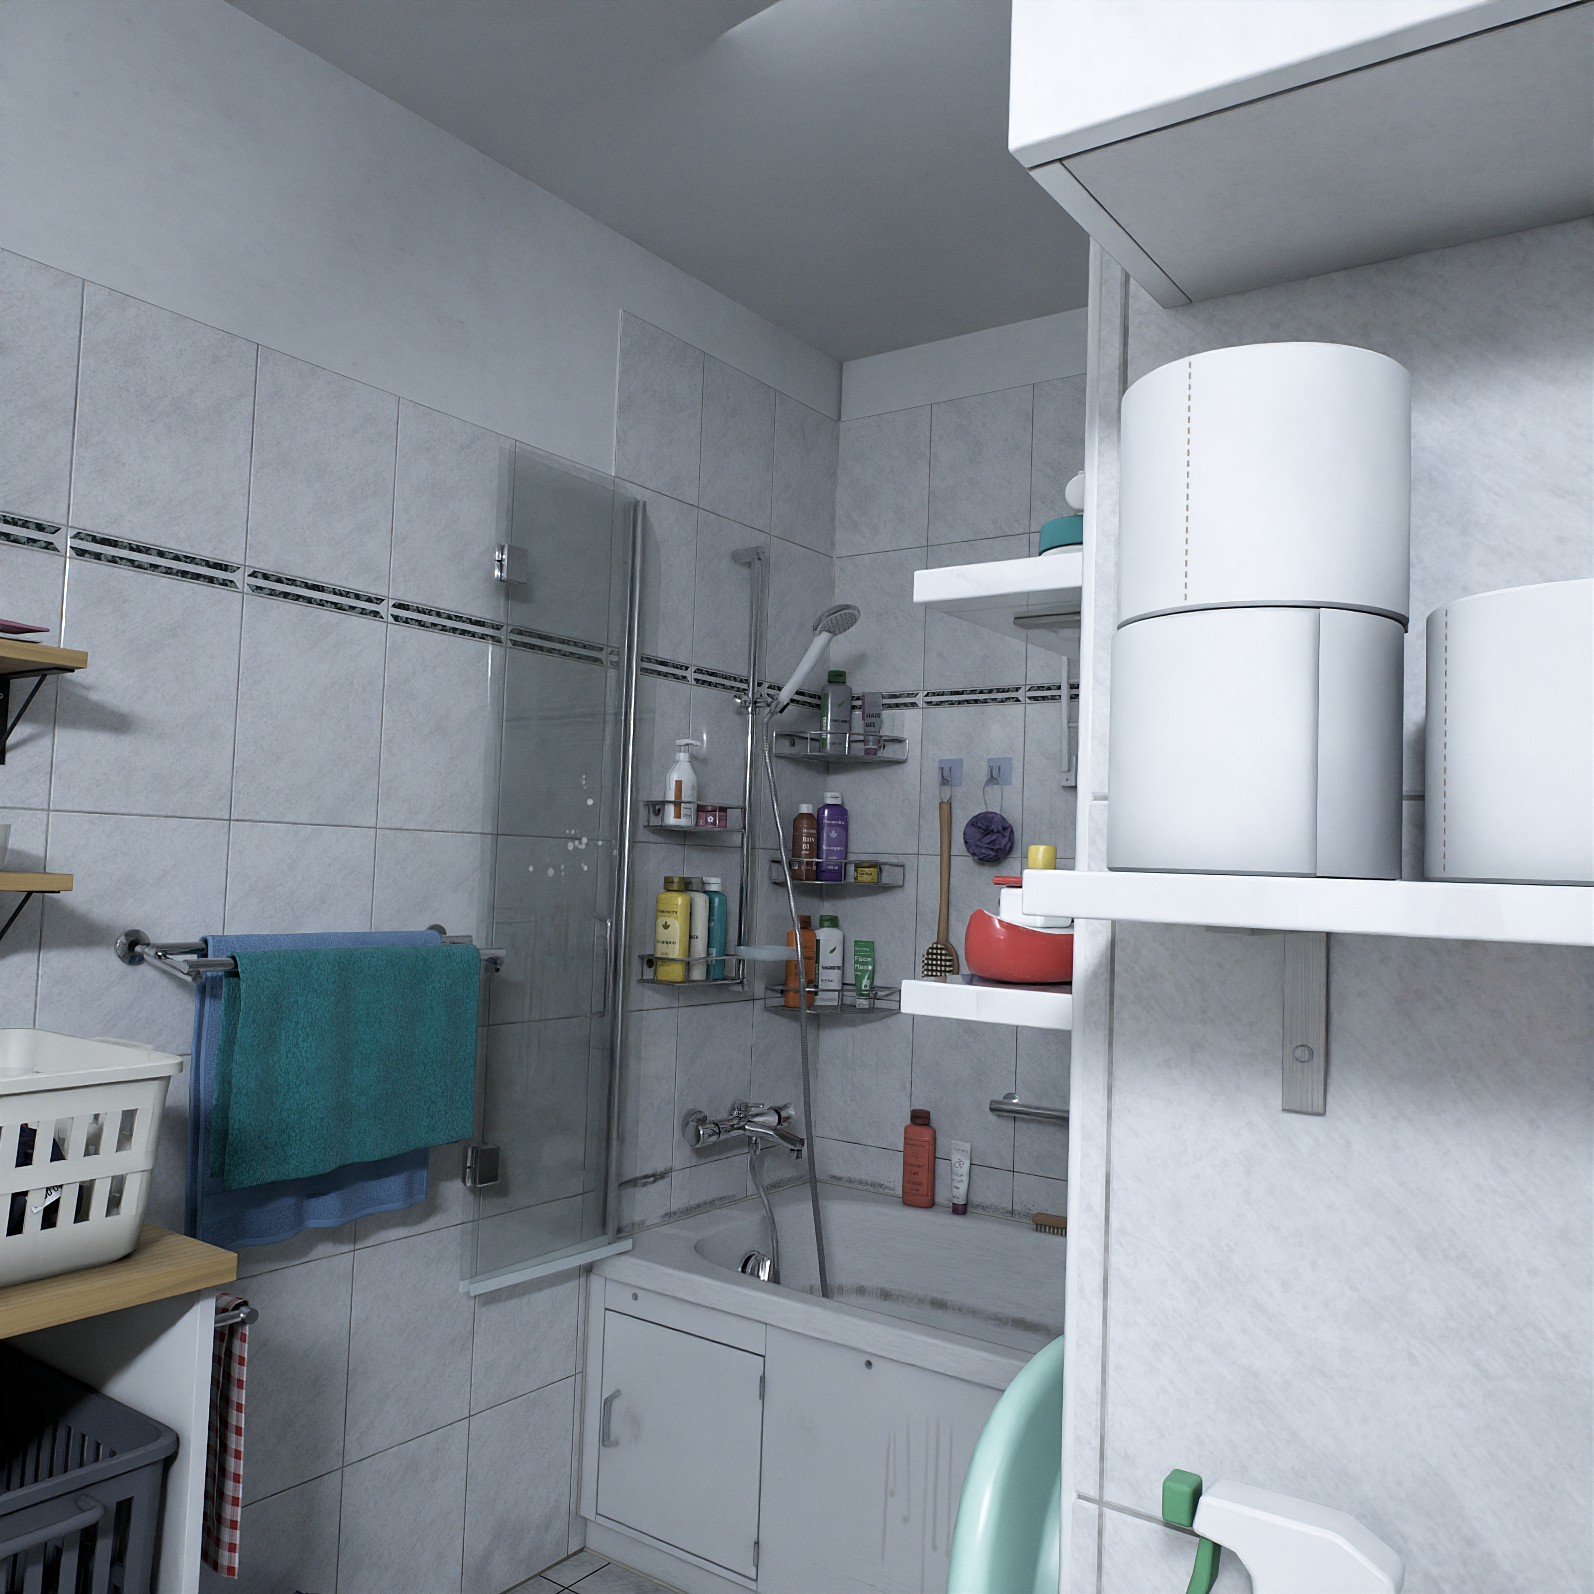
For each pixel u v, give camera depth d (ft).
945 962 9.478
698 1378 7.661
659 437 8.787
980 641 9.649
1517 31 1.396
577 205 8.176
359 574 6.892
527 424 7.876
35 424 5.596
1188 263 1.946
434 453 7.288
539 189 7.961
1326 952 1.894
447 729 7.353
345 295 6.861
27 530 5.568
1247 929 1.618
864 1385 7.026
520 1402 7.765
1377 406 1.623
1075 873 1.648
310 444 6.661
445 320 7.385
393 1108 6.342
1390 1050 1.849
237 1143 5.704
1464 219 1.790
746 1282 7.597
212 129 6.272
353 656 6.861
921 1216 9.308
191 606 6.151
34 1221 4.137
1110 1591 2.027
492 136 7.427
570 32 6.469
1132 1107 2.057
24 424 5.560
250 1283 6.378
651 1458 7.823
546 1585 7.755
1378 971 1.865
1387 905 1.437
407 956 6.430
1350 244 1.871
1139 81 1.567
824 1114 10.161
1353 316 1.943
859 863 9.828
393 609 7.063
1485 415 1.832
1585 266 1.773
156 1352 4.662
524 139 7.447
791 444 9.992
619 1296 8.053
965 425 9.840
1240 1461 1.929
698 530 9.109
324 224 6.762
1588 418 1.760
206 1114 5.876
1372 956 1.871
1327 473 1.596
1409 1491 1.799
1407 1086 1.834
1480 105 1.530
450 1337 7.352
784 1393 7.315
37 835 5.595
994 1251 8.993
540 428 7.960
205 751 6.203
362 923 6.899
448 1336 7.341
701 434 9.145
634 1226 8.560
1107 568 2.140
